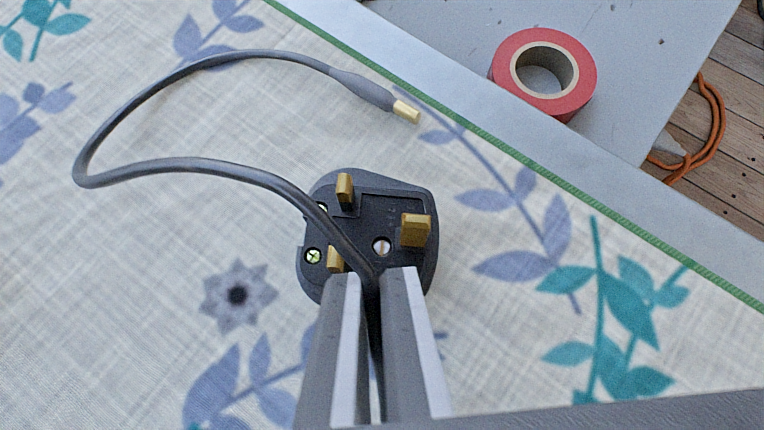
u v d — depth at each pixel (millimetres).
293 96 181
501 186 166
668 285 153
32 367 148
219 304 154
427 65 186
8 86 185
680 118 1275
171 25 194
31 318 153
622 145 259
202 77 185
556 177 167
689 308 150
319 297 134
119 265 159
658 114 266
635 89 272
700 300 151
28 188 169
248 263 158
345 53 187
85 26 195
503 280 155
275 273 157
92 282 157
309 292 135
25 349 150
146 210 166
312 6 198
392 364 69
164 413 142
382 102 167
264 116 178
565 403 141
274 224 163
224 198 167
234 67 186
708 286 153
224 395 144
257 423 141
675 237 160
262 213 164
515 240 159
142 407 143
